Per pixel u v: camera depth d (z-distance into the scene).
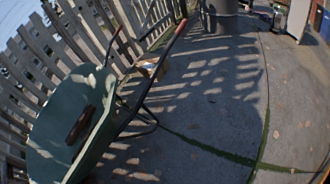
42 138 0.400
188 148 0.625
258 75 0.740
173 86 0.980
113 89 0.347
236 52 0.989
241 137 0.533
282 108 0.472
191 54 1.171
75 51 0.706
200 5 1.183
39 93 0.504
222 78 0.866
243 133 0.543
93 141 0.247
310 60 0.421
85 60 0.806
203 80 0.919
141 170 0.601
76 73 0.604
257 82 0.709
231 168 0.435
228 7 0.937
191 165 0.545
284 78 0.585
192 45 1.267
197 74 0.980
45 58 0.505
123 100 1.054
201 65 1.031
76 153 0.393
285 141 0.325
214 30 1.282
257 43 0.962
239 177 0.370
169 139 0.704
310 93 0.315
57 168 0.315
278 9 0.656
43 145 0.378
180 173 0.530
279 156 0.294
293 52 0.646
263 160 0.355
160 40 1.554
